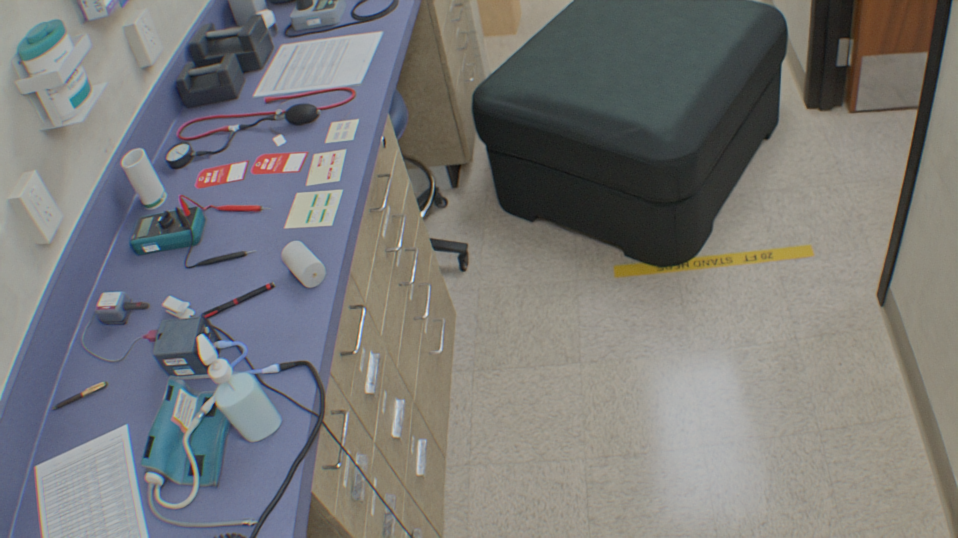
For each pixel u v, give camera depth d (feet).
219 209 4.479
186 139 5.069
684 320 7.373
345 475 3.814
